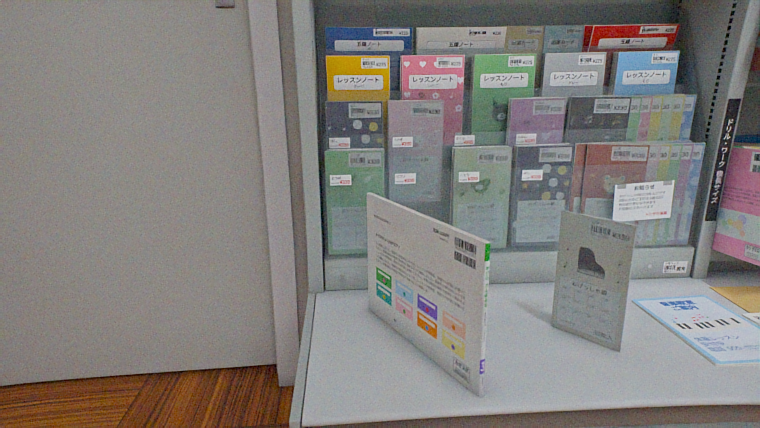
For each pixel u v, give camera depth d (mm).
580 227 809
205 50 1158
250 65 1175
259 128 1188
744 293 1011
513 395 707
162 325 1342
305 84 892
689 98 1034
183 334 1355
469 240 663
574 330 856
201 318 1346
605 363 782
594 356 800
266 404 1260
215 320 1352
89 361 1352
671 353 810
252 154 1234
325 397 703
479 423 697
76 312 1310
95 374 1364
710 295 1004
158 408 1254
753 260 961
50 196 1221
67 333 1324
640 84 1078
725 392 721
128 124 1190
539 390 718
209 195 1254
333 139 984
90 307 1310
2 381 1345
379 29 1053
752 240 961
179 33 1144
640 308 950
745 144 1085
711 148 1012
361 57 1016
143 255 1283
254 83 1187
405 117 1011
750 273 1105
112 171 1217
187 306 1333
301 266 1247
